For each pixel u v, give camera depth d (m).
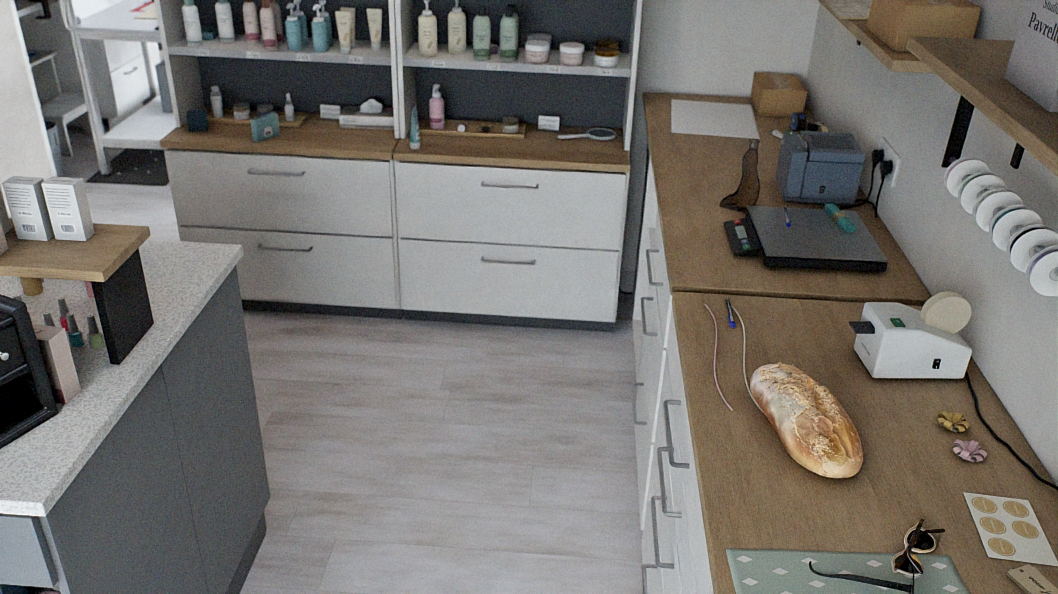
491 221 3.364
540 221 3.350
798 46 3.392
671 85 3.498
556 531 2.667
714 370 1.820
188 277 2.097
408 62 3.239
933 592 1.333
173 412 1.945
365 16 3.410
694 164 2.828
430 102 3.422
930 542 1.415
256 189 3.365
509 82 3.498
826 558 1.385
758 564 1.370
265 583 2.463
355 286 3.544
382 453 2.952
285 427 3.055
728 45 3.408
